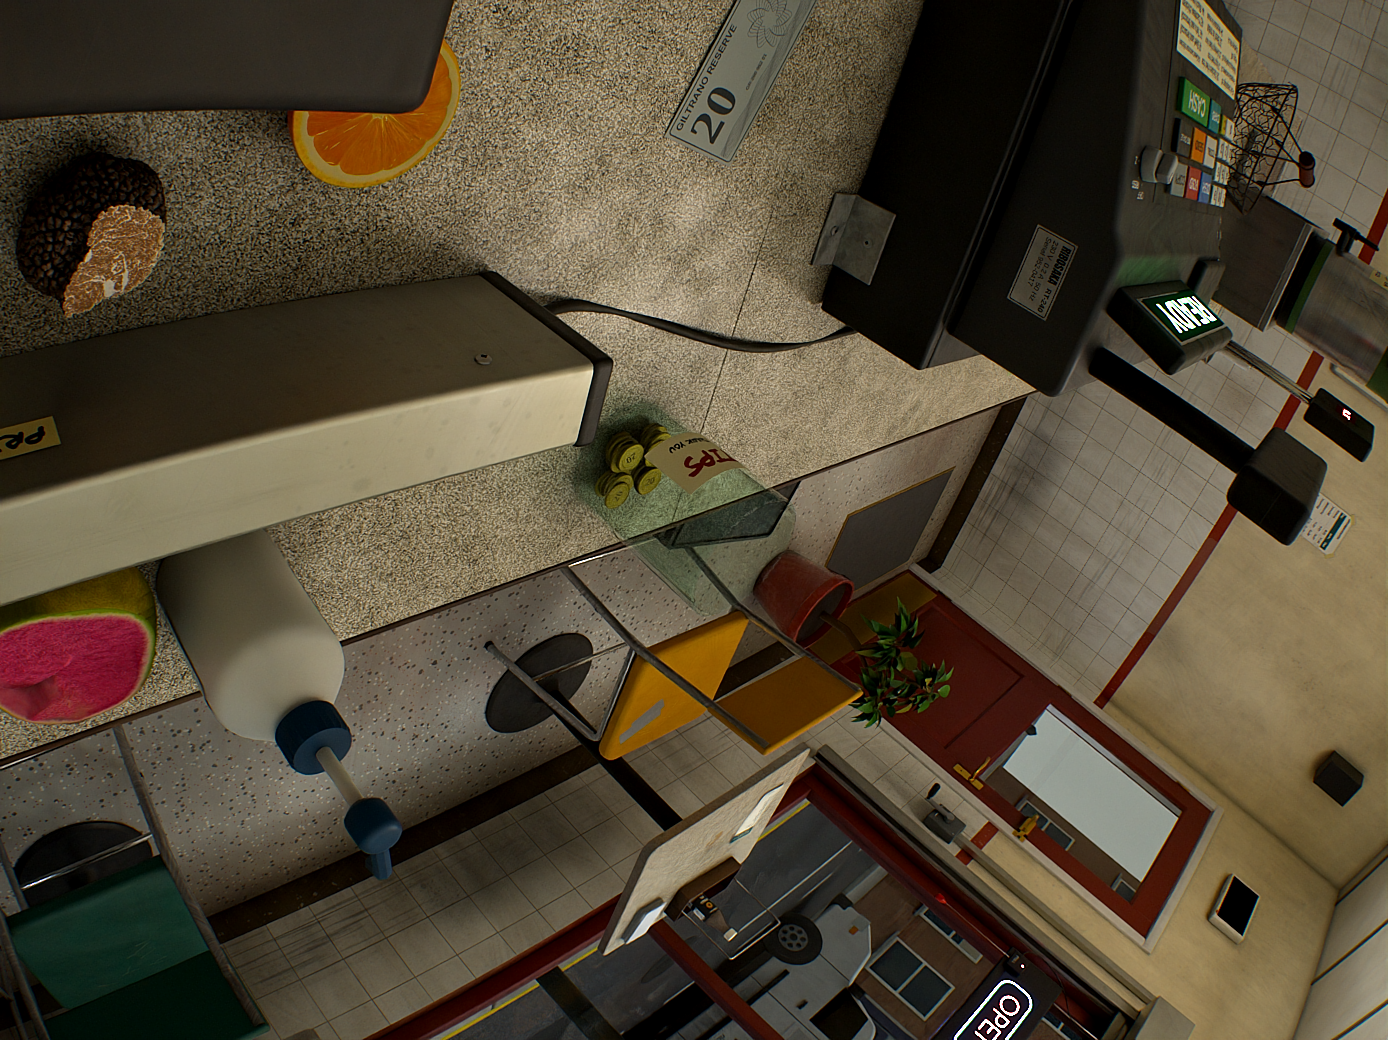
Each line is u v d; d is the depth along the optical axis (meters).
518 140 0.430
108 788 1.662
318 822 2.311
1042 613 4.334
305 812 2.242
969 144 0.583
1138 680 4.008
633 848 2.855
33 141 0.258
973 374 1.043
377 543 0.528
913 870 3.112
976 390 1.081
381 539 0.528
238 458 0.301
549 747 3.009
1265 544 3.418
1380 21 2.428
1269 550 3.408
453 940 2.395
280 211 0.361
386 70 0.225
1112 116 0.521
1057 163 0.560
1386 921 2.533
